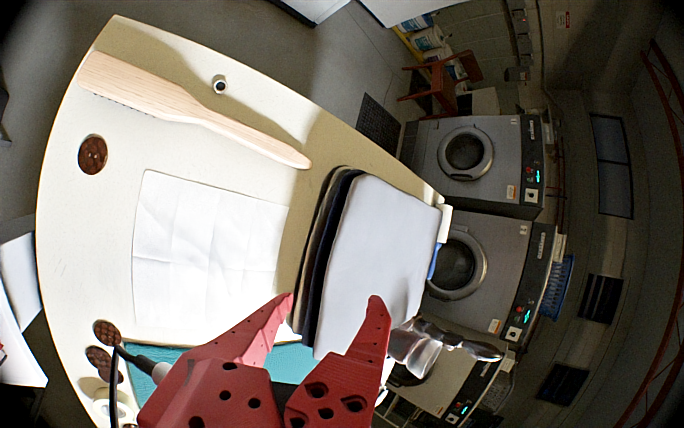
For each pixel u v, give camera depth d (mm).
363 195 222
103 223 90
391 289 320
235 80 160
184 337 148
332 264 215
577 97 1385
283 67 998
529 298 923
